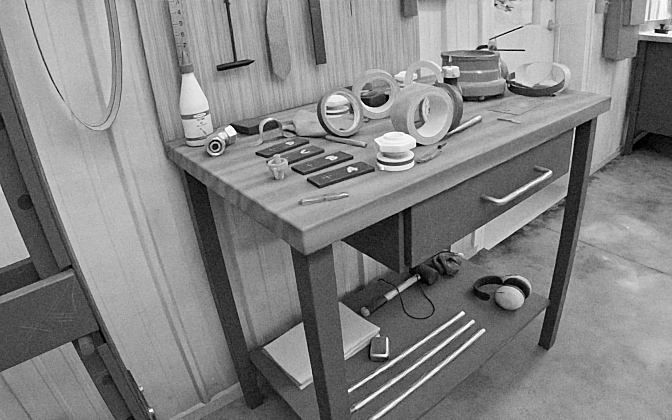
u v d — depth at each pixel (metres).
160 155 1.009
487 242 2.109
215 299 1.149
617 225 2.127
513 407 1.241
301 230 0.533
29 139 0.511
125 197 0.984
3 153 0.510
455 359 1.185
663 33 2.645
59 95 0.823
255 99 1.067
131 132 0.947
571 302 1.642
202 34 0.931
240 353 1.229
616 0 2.164
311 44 1.113
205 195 1.014
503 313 1.334
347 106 1.100
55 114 0.829
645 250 1.892
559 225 2.192
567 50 2.266
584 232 2.103
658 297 1.585
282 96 1.112
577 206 1.179
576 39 2.198
